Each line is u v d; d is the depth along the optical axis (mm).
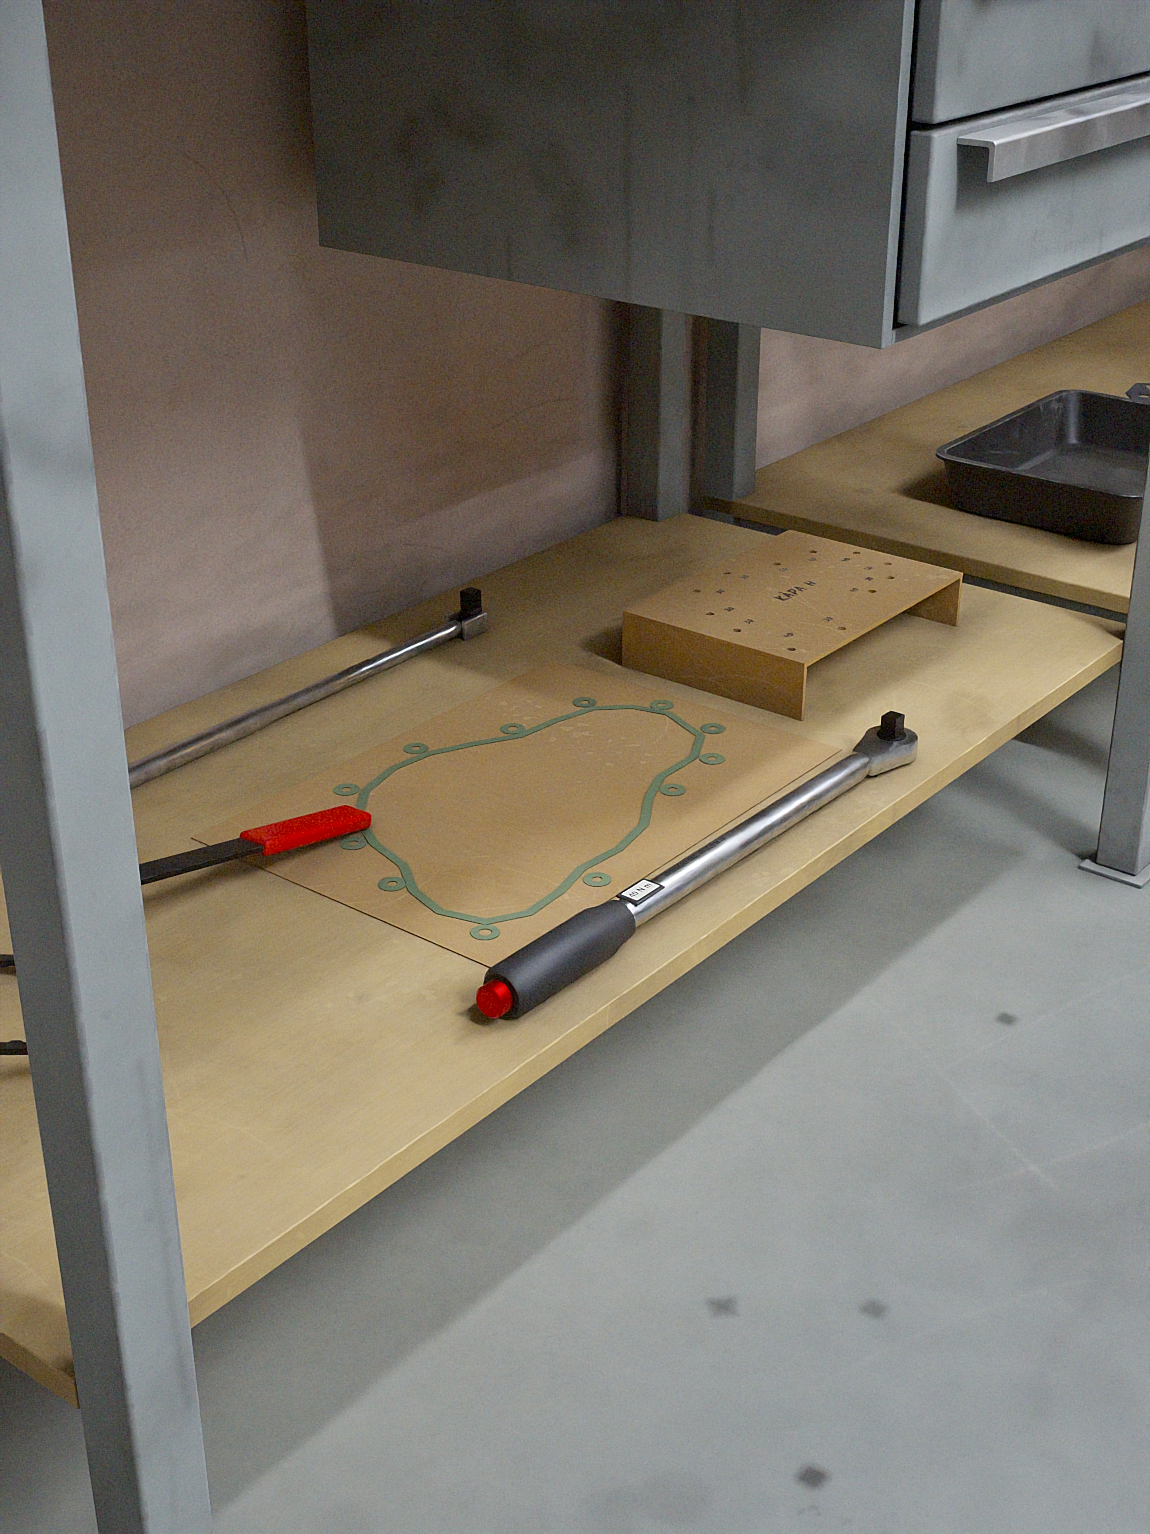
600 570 1866
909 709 1590
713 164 1280
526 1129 1463
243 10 1478
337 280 1630
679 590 1686
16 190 679
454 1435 1194
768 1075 1524
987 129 1241
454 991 1223
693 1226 1366
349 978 1236
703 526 1974
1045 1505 1146
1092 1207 1384
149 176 1453
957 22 1178
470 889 1332
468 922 1294
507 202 1394
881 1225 1367
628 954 1261
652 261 1336
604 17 1292
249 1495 1153
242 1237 1018
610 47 1297
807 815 1413
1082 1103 1492
